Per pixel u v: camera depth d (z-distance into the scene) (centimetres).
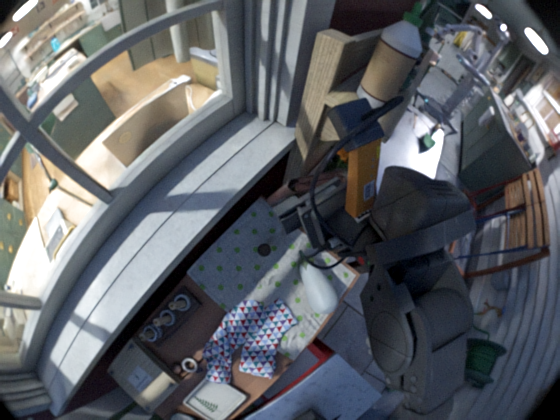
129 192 30.5
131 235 32.3
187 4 22.6
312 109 33.8
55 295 22.2
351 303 121.9
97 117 130.0
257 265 53.6
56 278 21.9
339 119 13.7
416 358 8.9
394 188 13.7
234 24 22.7
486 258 113.3
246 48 28.1
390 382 10.7
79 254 25.7
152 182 34.4
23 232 97.4
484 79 91.8
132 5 15.7
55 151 14.2
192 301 47.4
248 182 39.2
